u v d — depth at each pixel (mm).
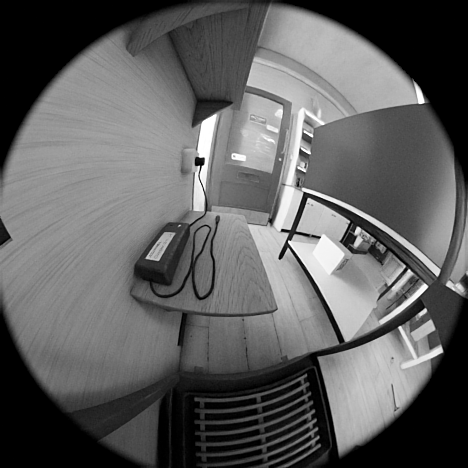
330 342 281
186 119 165
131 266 127
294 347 325
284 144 884
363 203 199
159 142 124
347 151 195
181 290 151
